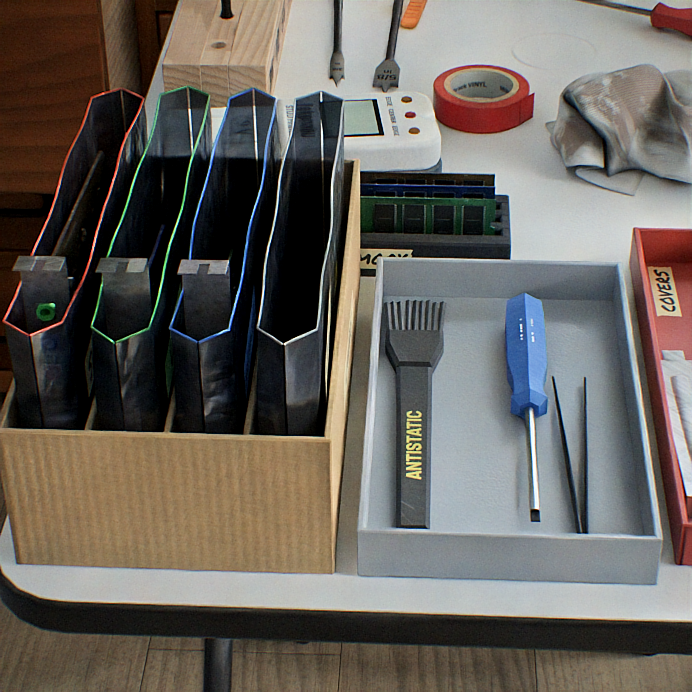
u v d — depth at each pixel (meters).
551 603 0.668
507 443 0.746
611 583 0.677
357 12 1.130
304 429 0.655
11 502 0.669
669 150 0.934
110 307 0.657
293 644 1.557
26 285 0.655
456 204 0.852
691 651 0.667
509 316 0.801
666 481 0.716
